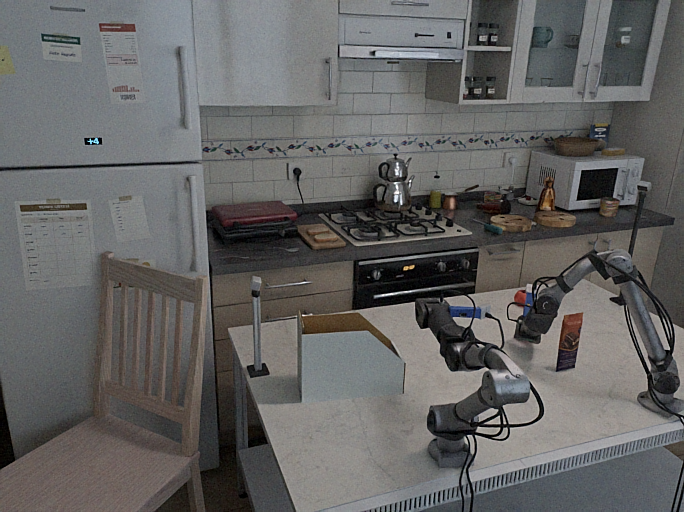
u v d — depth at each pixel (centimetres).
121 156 185.2
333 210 294.1
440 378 178.8
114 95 178.8
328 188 290.9
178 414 183.6
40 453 182.1
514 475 141.9
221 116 260.5
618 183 309.6
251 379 175.4
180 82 184.5
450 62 268.6
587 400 170.1
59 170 180.4
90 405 208.5
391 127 292.8
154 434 191.5
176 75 183.5
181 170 193.4
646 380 181.8
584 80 286.7
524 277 281.1
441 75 277.0
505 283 277.9
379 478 136.7
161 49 179.6
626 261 158.0
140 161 187.9
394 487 134.1
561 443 151.1
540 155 318.6
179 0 177.1
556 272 287.7
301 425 154.8
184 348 214.6
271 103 233.9
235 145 266.9
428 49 250.3
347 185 294.2
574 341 182.2
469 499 198.8
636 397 172.6
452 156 311.5
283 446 146.5
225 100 227.0
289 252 233.5
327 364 161.8
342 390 165.6
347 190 295.1
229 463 246.1
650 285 316.0
